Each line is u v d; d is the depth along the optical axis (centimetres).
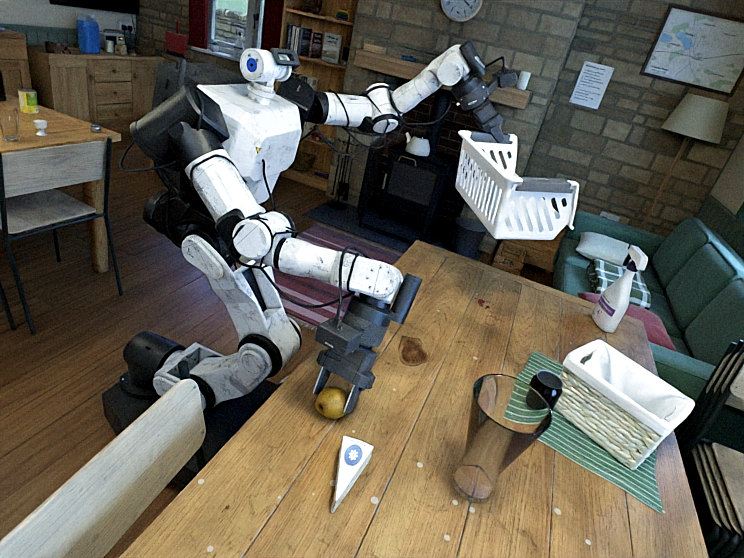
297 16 391.7
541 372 95.8
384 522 70.8
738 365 133.5
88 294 221.9
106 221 208.9
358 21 343.7
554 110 350.4
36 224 183.8
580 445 94.3
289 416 85.6
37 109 215.8
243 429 80.8
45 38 392.8
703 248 240.7
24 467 140.4
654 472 91.5
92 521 66.9
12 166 161.3
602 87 331.4
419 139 353.0
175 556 60.2
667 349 171.3
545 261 358.8
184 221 118.5
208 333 215.3
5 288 212.5
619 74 324.8
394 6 329.9
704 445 140.0
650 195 346.0
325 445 81.5
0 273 221.7
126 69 432.2
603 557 72.8
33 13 377.1
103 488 68.0
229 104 94.9
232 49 457.4
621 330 143.3
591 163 354.2
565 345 128.4
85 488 64.7
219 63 449.2
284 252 85.9
